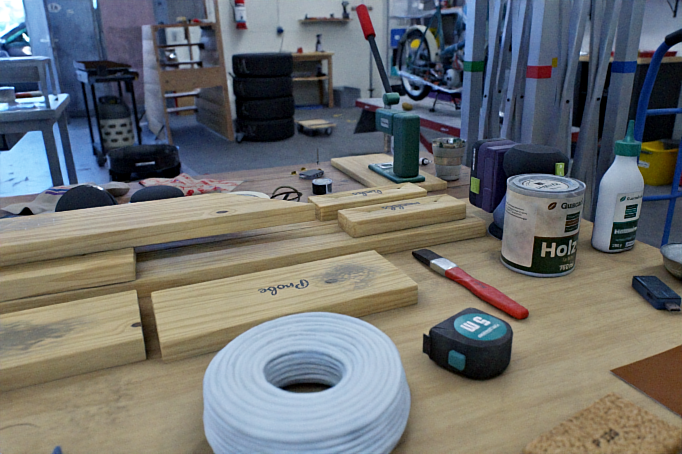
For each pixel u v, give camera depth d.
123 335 0.548
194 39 7.803
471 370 0.502
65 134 2.671
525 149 0.820
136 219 0.727
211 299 0.618
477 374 0.501
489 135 1.496
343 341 0.474
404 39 4.278
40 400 0.494
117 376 0.527
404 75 4.160
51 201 1.182
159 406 0.483
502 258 0.756
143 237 0.703
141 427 0.457
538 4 1.223
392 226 0.809
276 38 8.218
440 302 0.655
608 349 0.552
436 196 0.888
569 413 0.462
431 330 0.523
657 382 0.498
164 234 0.712
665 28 4.205
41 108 2.147
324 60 8.592
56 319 0.582
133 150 2.900
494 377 0.512
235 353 0.459
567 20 1.266
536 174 0.765
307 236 0.802
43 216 0.748
